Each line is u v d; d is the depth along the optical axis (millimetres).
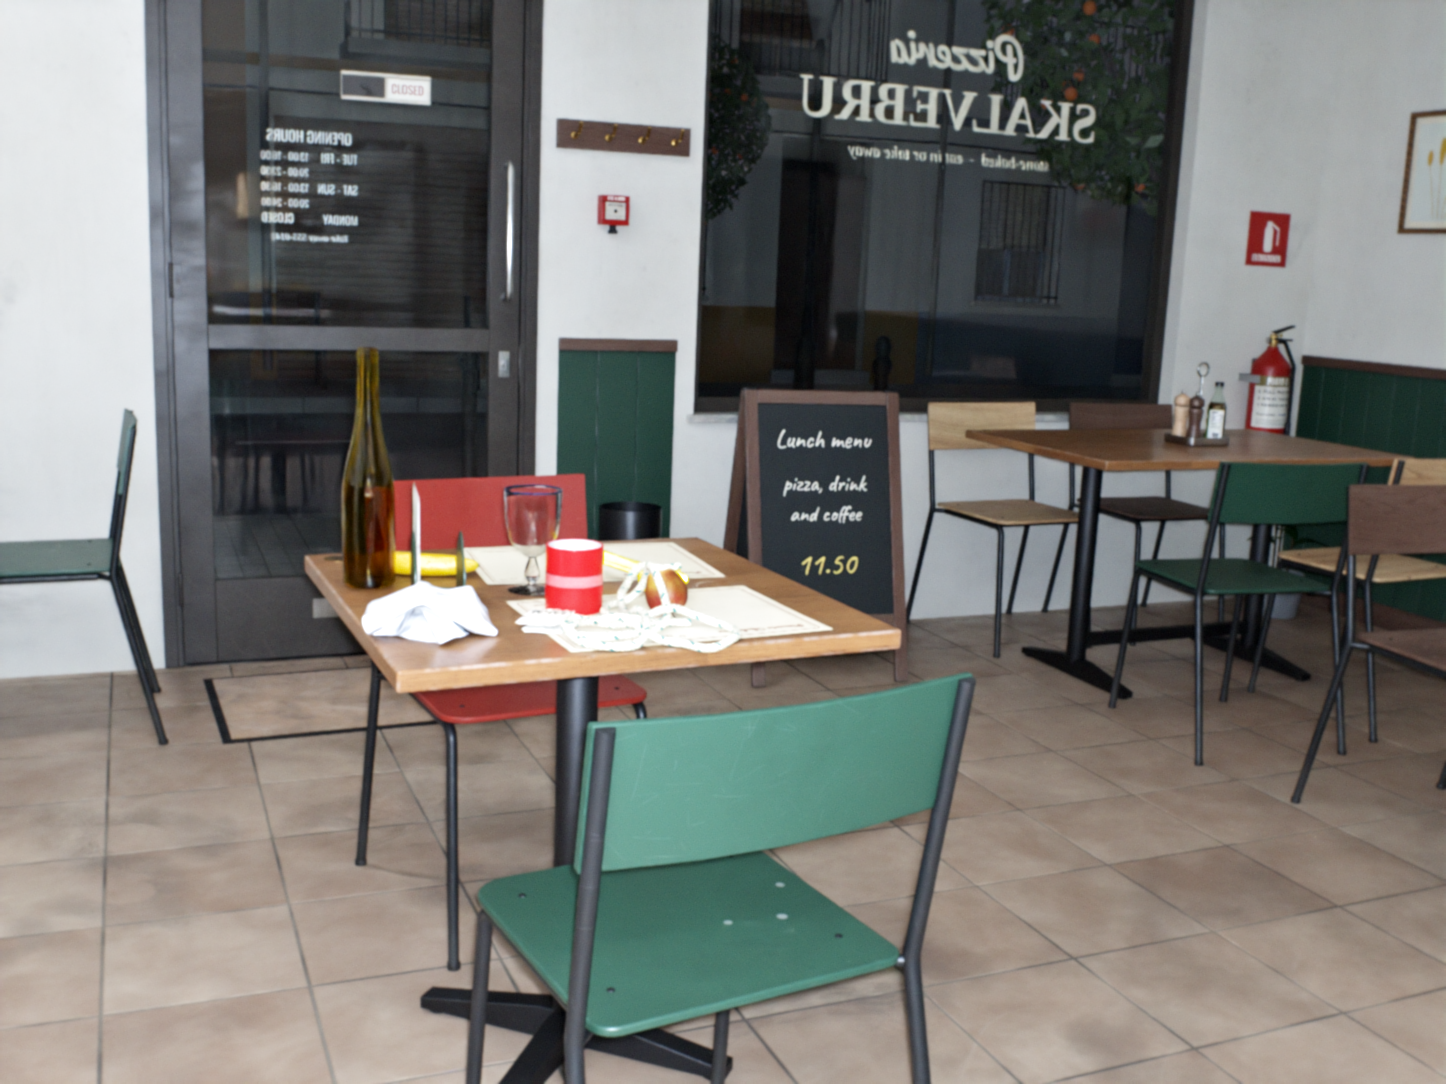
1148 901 2865
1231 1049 2308
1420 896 2928
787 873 1848
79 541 3721
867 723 1477
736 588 2160
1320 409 5564
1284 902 2880
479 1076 1834
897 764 1529
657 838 1402
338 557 2260
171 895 2704
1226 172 5326
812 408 4333
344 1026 2272
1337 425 5487
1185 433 4471
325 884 2787
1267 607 4323
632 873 1828
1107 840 3175
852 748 1479
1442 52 4964
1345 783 3603
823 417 4341
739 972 1580
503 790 3330
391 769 3433
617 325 4514
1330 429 5521
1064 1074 2219
